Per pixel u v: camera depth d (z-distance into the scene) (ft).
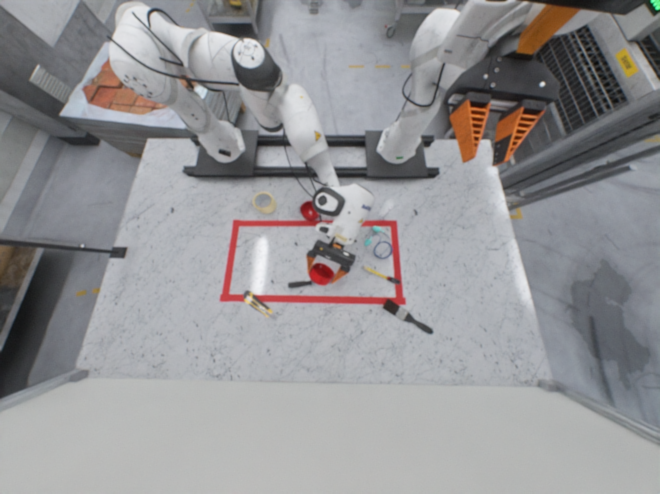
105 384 1.789
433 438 1.252
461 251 2.202
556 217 5.203
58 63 5.022
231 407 1.511
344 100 6.386
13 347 4.460
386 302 2.019
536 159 3.112
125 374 1.900
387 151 2.268
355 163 2.533
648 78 2.043
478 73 0.655
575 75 2.770
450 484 0.981
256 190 2.438
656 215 5.192
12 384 4.259
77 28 6.192
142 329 2.010
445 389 1.780
